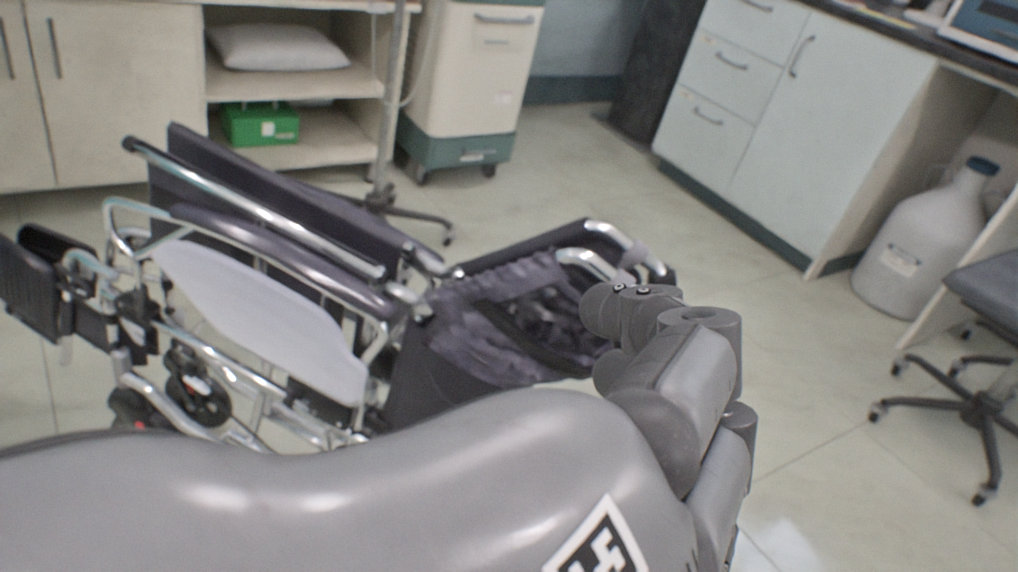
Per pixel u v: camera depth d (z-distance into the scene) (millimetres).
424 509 73
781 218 2437
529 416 86
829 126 2231
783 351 2053
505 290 765
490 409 87
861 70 2115
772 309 2235
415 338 858
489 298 780
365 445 82
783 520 1520
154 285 1719
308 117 2421
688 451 96
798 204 2372
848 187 2216
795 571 1416
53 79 1622
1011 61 1933
